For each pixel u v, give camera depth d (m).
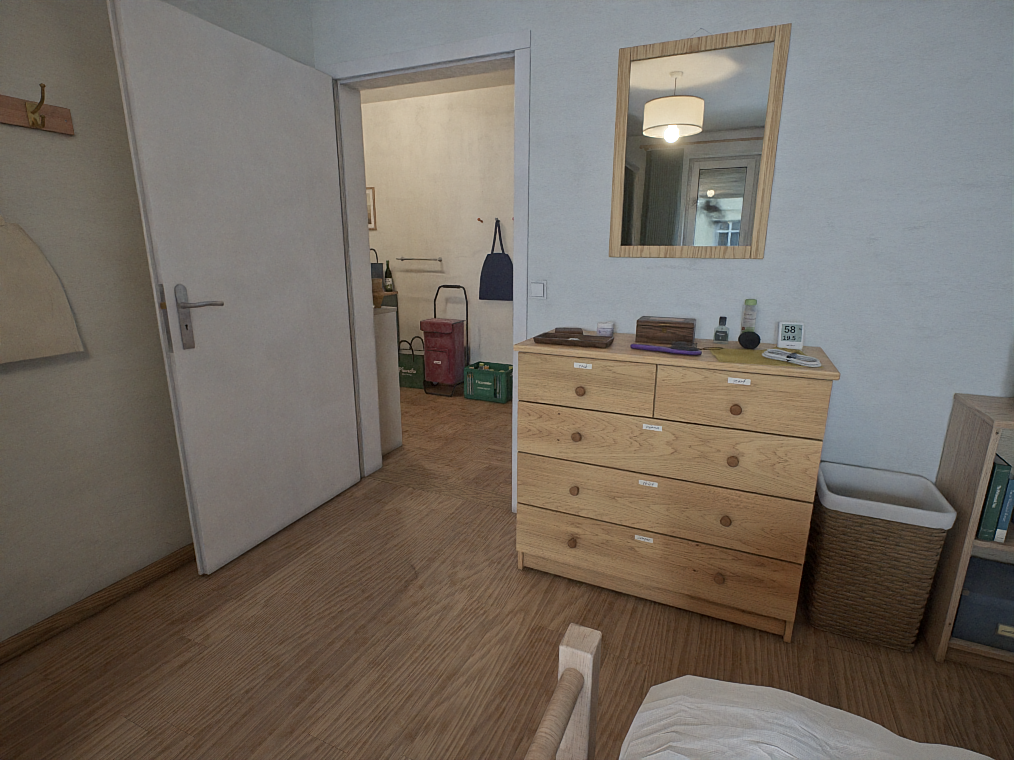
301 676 1.539
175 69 1.700
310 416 2.426
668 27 1.809
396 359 3.211
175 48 1.693
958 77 1.532
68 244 1.626
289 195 2.186
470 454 3.219
